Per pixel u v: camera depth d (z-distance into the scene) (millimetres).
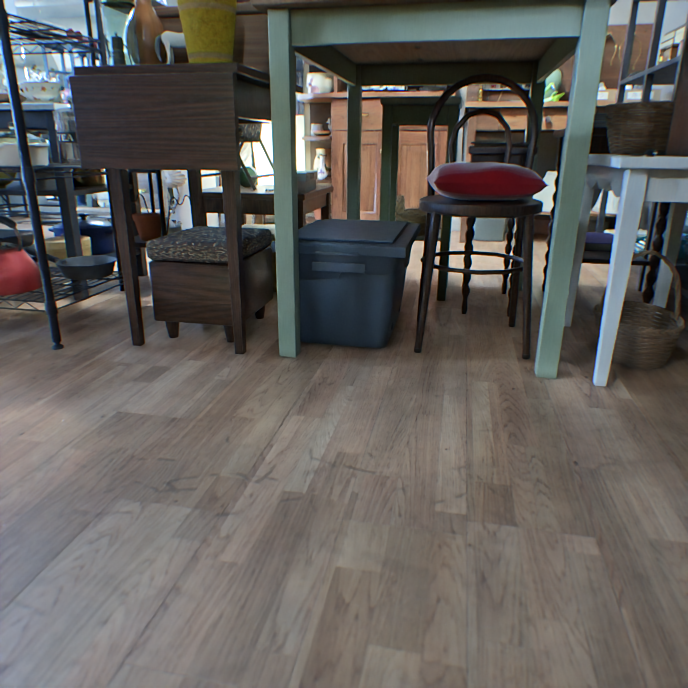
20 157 1435
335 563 788
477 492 952
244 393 1328
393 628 682
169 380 1399
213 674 621
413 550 814
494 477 995
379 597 729
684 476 1003
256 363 1512
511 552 811
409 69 2127
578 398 1312
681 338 1732
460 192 1429
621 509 909
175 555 801
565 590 742
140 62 1533
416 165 3478
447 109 1926
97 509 901
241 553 806
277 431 1152
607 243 2032
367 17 1257
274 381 1397
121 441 1109
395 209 2128
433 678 618
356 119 2209
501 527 864
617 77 3426
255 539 835
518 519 883
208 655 644
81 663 633
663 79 2585
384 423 1188
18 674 620
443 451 1080
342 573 769
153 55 1526
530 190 1410
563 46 1491
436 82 2122
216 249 1552
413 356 1569
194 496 936
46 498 929
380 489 959
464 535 846
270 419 1202
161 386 1364
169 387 1358
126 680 614
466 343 1676
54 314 1573
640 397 1319
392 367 1490
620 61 3355
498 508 910
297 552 809
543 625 687
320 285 1581
